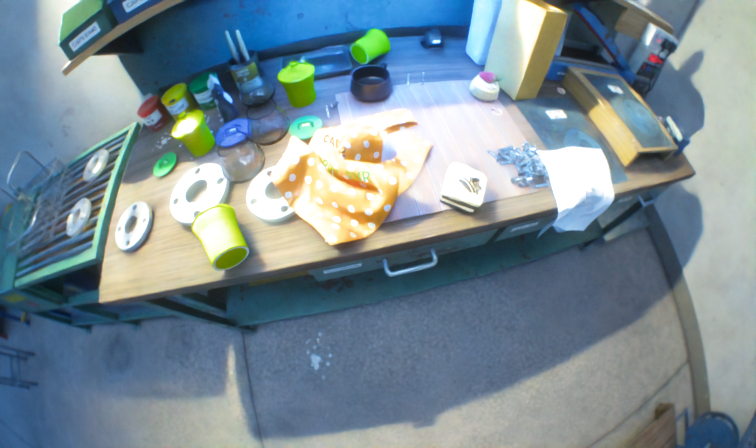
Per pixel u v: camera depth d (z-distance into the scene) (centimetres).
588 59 84.6
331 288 110.3
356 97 64.7
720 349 72.8
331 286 110.6
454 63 73.2
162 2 29.7
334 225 46.6
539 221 63.3
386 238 48.8
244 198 52.6
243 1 52.5
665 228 125.6
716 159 74.8
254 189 51.0
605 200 53.3
